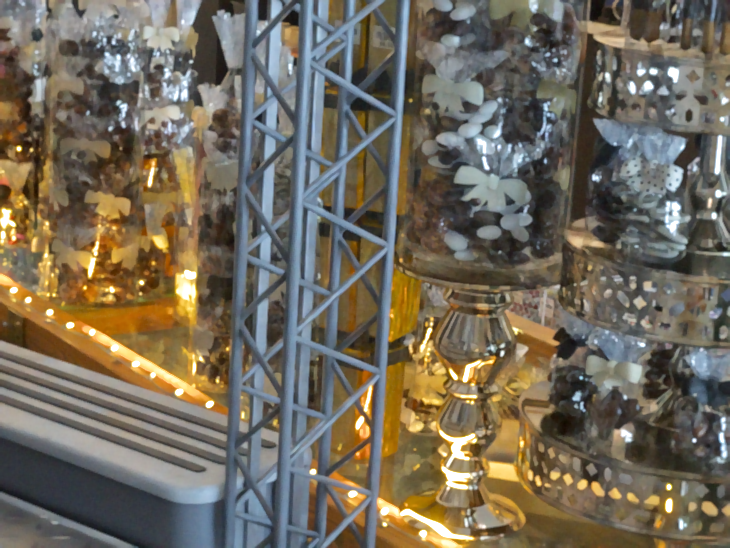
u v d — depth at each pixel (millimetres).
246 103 1391
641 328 1649
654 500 2017
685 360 1755
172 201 2732
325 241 2022
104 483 1515
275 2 1398
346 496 1976
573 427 1738
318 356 2187
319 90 1458
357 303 2022
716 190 1711
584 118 7227
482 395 1892
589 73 7180
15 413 1604
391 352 2034
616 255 1679
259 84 2432
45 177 3233
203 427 1597
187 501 1462
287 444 1421
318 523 1564
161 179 2747
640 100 1630
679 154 6809
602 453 1672
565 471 1694
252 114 1395
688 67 1598
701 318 1629
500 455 2127
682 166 6802
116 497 1508
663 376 1910
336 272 1512
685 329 1756
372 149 1470
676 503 1643
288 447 1423
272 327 2185
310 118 1461
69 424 1579
